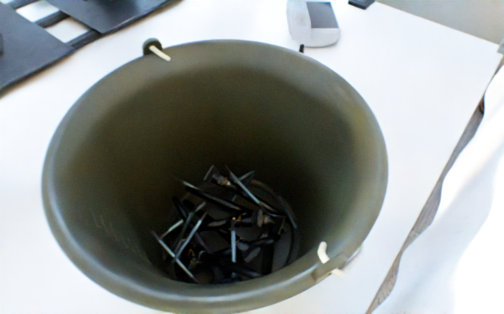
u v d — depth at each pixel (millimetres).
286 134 450
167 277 429
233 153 517
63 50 736
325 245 242
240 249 435
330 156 381
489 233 219
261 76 409
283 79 398
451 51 794
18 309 429
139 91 380
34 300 436
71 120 318
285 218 489
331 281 456
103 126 349
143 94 386
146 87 385
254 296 218
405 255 460
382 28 852
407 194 544
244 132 483
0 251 477
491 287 171
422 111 665
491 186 285
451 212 354
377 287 451
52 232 246
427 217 1531
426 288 267
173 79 401
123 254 282
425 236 408
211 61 403
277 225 471
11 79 673
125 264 247
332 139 371
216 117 463
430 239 385
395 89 705
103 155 350
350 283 455
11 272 458
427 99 687
